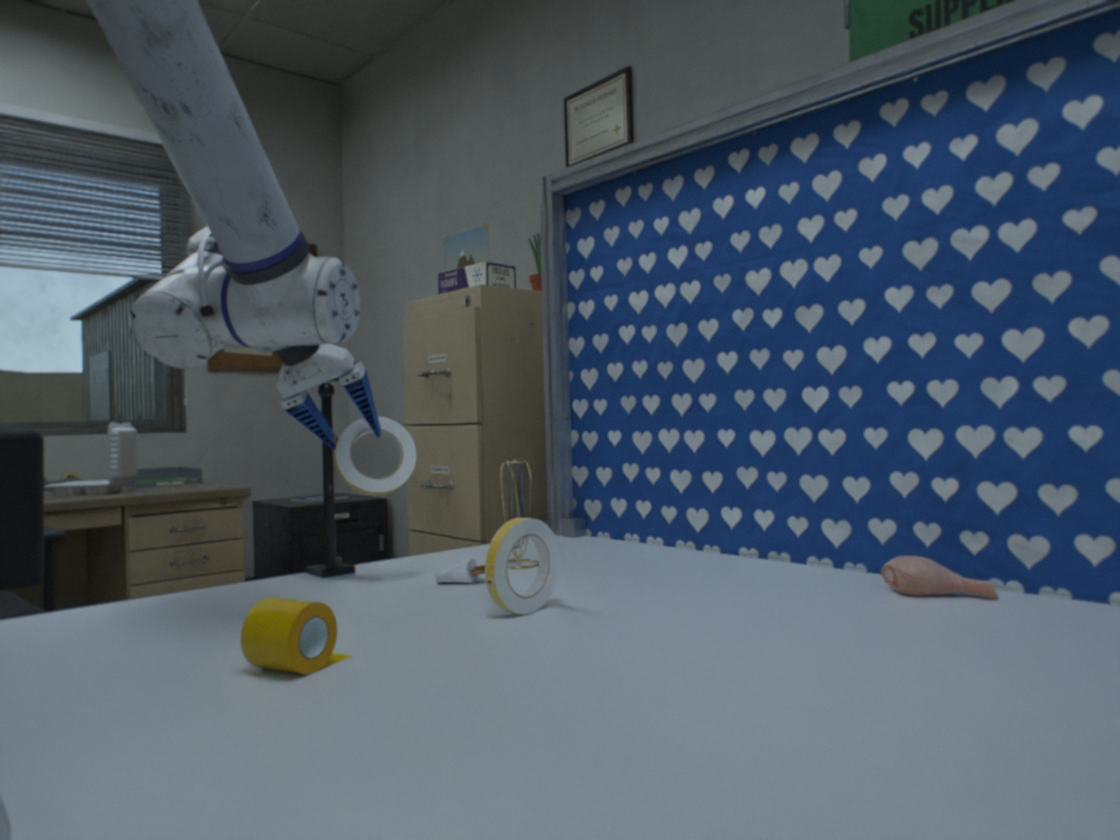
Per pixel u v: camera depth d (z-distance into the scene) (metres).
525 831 0.474
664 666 0.780
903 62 1.112
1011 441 1.055
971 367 1.091
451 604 1.069
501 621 0.971
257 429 3.761
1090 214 0.984
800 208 1.279
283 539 3.459
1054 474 1.018
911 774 0.535
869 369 1.199
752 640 0.861
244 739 0.625
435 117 3.393
